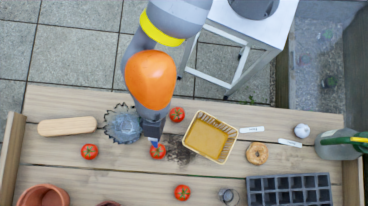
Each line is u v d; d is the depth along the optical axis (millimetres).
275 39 1092
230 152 998
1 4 1845
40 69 1806
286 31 1105
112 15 1934
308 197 1003
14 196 880
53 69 1817
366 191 1923
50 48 1838
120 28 1927
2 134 1707
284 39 1098
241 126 1020
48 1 1891
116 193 923
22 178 892
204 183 967
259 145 987
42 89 949
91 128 898
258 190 946
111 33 1911
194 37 1261
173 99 1004
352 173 983
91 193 913
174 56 1941
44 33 1850
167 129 982
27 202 801
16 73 1780
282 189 951
